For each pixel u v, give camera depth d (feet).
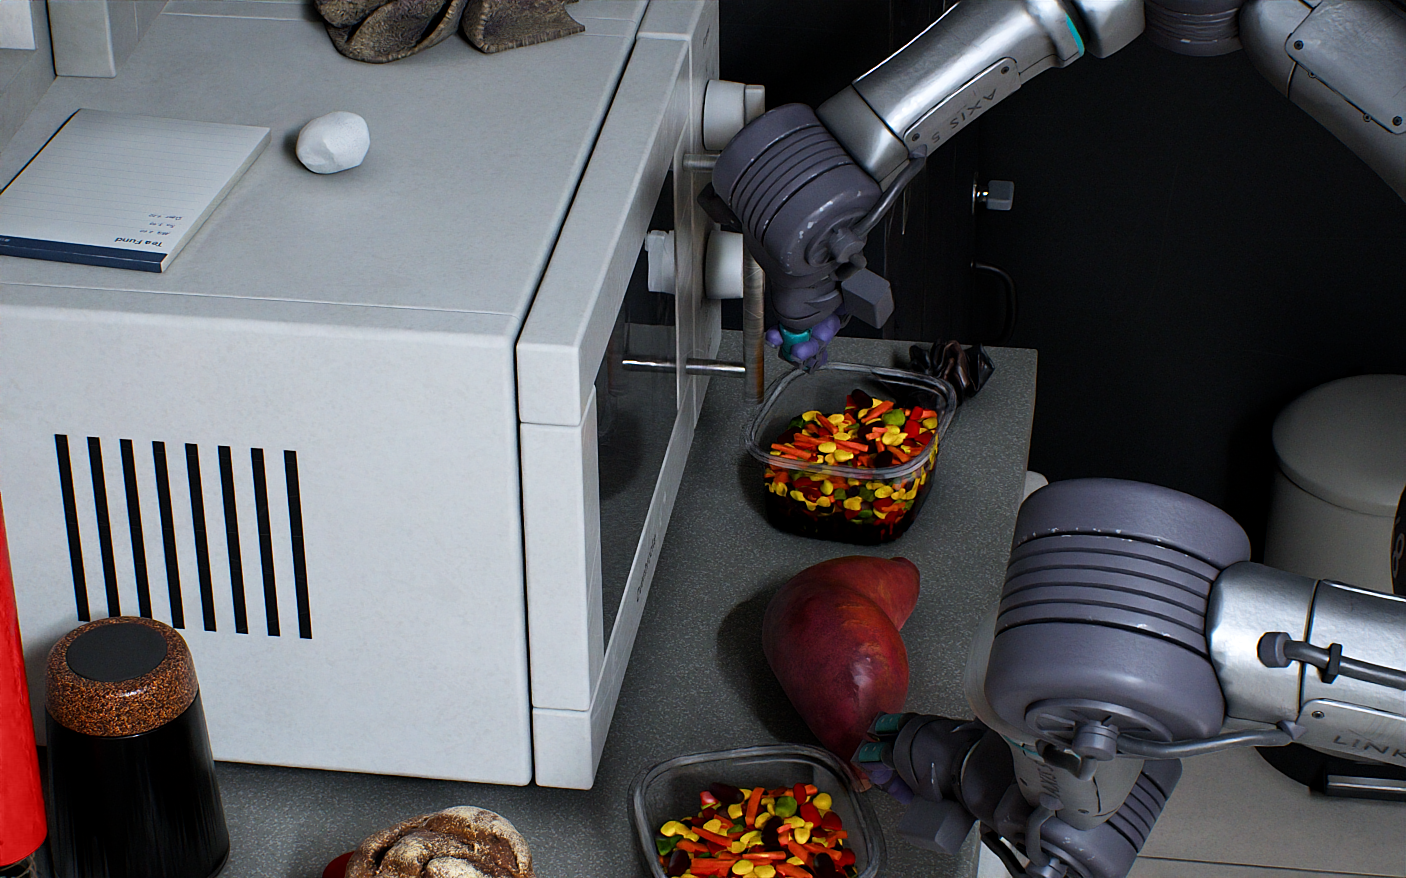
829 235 5.043
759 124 5.047
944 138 5.114
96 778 5.081
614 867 5.305
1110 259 10.413
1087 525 3.769
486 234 5.271
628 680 5.746
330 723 5.407
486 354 4.995
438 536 5.182
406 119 5.637
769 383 6.612
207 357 5.075
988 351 6.710
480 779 5.421
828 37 6.649
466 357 5.003
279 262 5.201
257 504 5.201
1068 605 3.736
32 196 5.356
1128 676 3.690
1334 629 3.749
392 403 5.067
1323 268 10.314
